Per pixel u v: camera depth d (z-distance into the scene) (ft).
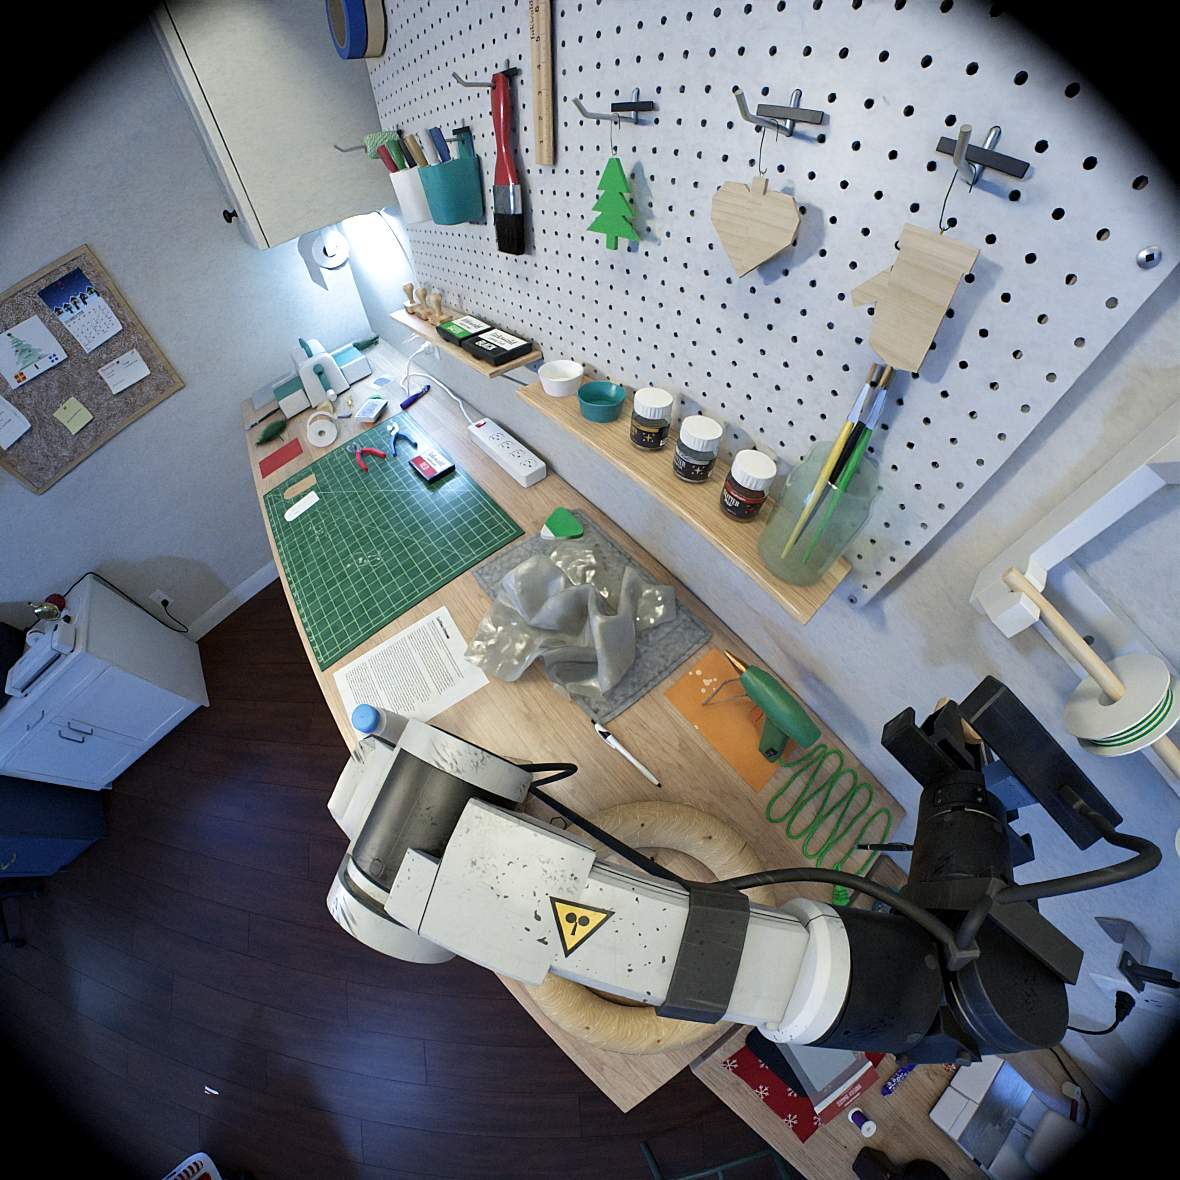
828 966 0.293
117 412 2.683
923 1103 1.044
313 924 3.472
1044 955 0.232
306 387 3.186
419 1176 1.996
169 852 3.656
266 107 1.010
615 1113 2.481
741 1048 1.408
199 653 5.253
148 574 4.101
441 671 2.044
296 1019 2.832
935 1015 0.254
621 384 1.573
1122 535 0.464
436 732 0.482
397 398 3.360
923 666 1.171
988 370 0.528
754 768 1.765
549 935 0.351
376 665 2.060
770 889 1.349
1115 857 0.642
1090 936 0.762
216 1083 2.218
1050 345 0.402
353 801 0.582
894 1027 0.247
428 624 2.179
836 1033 0.258
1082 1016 0.837
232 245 2.504
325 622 2.183
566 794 1.744
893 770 1.557
